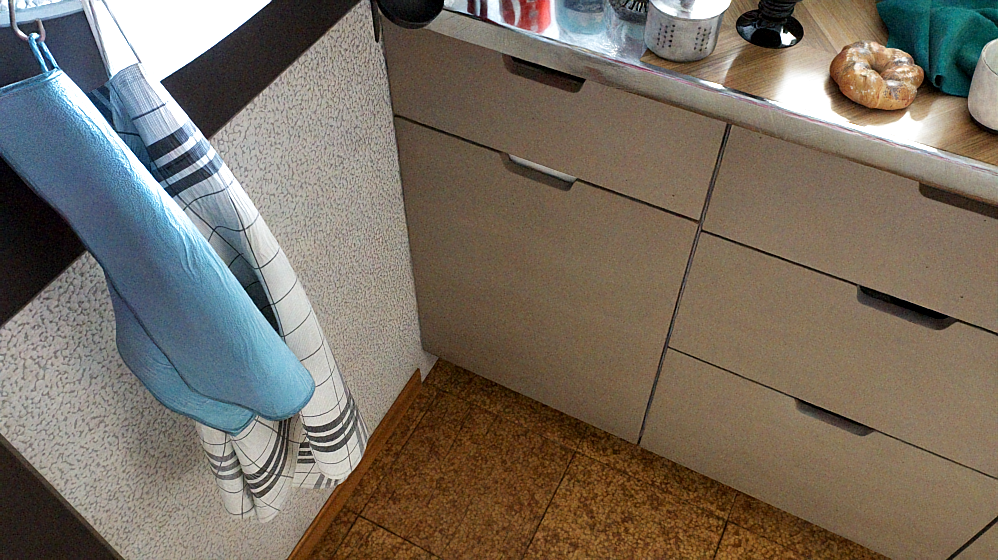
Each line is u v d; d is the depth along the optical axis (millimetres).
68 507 830
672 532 1486
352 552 1463
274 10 833
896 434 1130
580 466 1566
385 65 1085
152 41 582
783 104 837
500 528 1490
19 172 527
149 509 970
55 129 501
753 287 1056
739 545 1472
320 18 907
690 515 1506
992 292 893
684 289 1121
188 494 1035
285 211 997
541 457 1578
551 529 1489
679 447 1417
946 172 798
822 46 897
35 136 506
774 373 1158
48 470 794
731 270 1053
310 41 905
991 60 803
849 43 900
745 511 1511
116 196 537
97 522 891
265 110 891
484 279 1331
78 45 641
